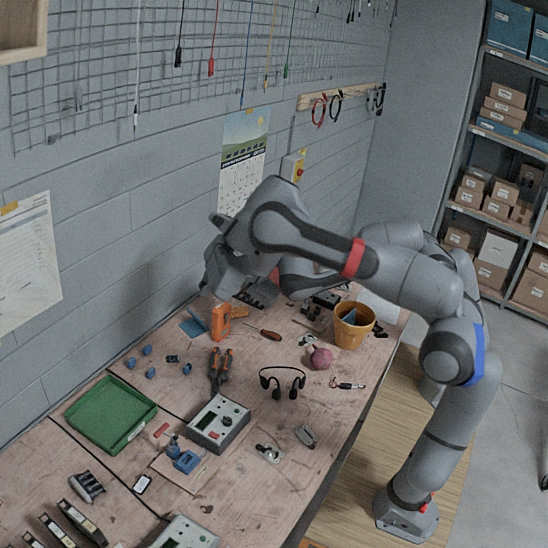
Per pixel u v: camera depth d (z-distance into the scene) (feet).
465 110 8.653
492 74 13.035
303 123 6.143
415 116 8.835
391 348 4.825
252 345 4.644
